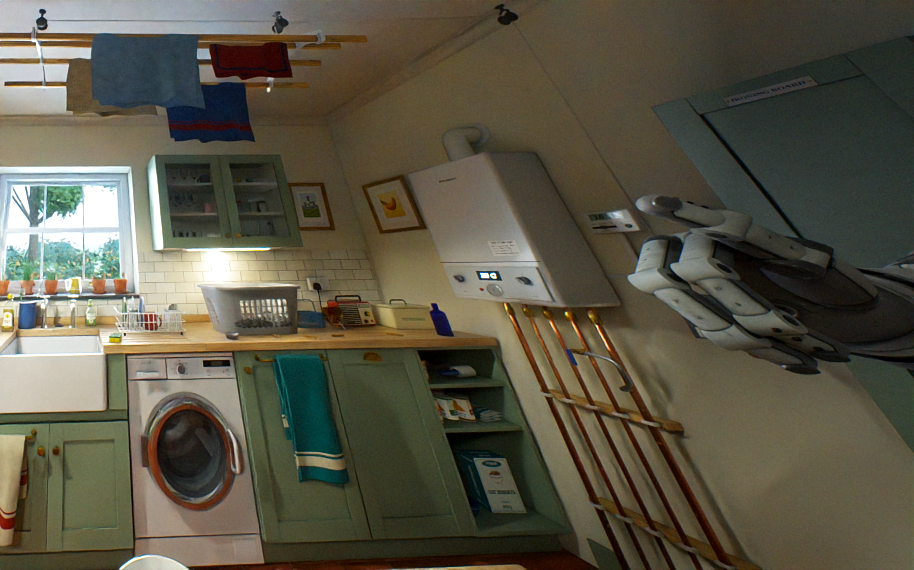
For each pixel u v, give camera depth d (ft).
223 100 5.348
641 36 4.063
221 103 5.334
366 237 8.002
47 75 7.011
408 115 6.964
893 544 2.807
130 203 8.723
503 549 4.674
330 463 4.550
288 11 5.314
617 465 4.255
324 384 4.971
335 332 5.997
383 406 5.133
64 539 4.444
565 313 4.525
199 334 5.973
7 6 5.139
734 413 3.490
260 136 9.046
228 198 7.233
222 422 4.956
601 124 4.377
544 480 4.839
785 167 3.034
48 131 8.938
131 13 5.314
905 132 2.591
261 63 4.637
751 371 3.400
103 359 5.195
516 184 4.777
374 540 4.676
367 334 5.797
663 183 3.912
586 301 4.188
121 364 5.235
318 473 4.552
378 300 7.499
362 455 4.872
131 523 4.522
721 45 3.555
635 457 4.116
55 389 5.025
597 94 4.411
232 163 7.567
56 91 7.657
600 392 4.393
